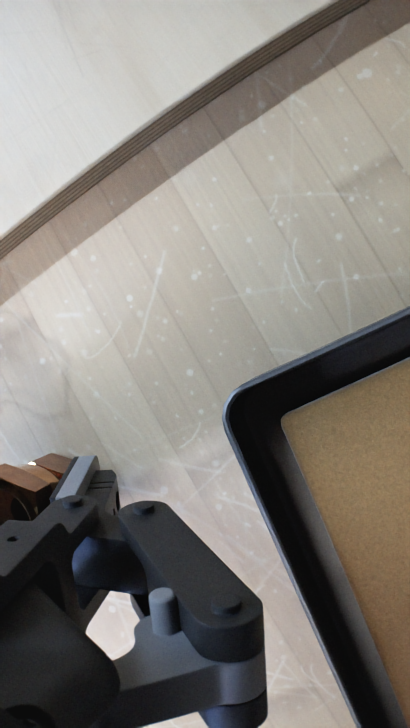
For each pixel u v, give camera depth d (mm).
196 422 202
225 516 202
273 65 191
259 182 194
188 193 199
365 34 184
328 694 197
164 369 204
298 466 193
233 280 197
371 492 179
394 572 178
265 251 195
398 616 179
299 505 193
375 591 180
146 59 185
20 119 195
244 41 178
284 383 192
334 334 191
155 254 203
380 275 187
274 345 196
